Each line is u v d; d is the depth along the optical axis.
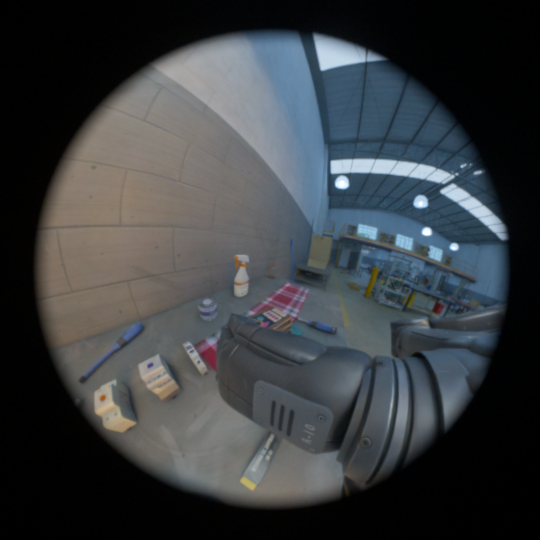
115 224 0.131
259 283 0.791
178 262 0.376
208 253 0.508
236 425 0.081
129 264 0.198
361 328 1.395
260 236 0.884
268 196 0.815
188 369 0.160
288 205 1.207
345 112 1.271
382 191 5.147
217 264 0.578
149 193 0.196
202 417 0.078
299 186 1.380
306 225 2.311
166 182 0.229
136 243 0.209
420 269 4.424
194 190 0.338
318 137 1.854
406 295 1.770
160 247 0.293
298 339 0.053
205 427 0.063
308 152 1.391
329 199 8.239
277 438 0.065
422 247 5.557
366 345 1.028
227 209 0.528
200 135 0.227
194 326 0.297
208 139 0.263
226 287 0.684
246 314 0.431
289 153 0.871
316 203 3.018
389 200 5.805
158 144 0.134
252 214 0.720
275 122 0.507
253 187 0.636
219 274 0.608
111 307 0.141
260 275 1.050
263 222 0.865
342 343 0.308
